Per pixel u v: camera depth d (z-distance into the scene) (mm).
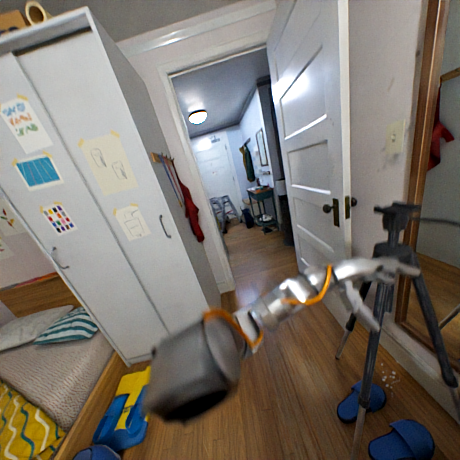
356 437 611
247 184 4461
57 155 858
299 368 1065
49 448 842
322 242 1182
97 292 1146
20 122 802
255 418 912
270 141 2538
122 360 1391
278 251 2437
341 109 700
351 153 898
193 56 1214
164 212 1017
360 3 660
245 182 4440
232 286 1916
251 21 1179
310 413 873
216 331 171
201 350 146
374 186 820
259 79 2274
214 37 1196
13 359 1338
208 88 2147
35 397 980
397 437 721
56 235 997
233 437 869
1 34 786
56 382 1035
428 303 487
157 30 1166
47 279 1588
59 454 865
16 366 1257
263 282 1908
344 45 629
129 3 962
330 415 848
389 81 637
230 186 4454
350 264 348
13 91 763
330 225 1032
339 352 986
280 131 1383
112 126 853
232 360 162
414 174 618
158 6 1023
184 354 148
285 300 321
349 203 839
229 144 4112
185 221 1274
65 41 737
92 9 938
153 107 1288
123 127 858
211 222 1644
